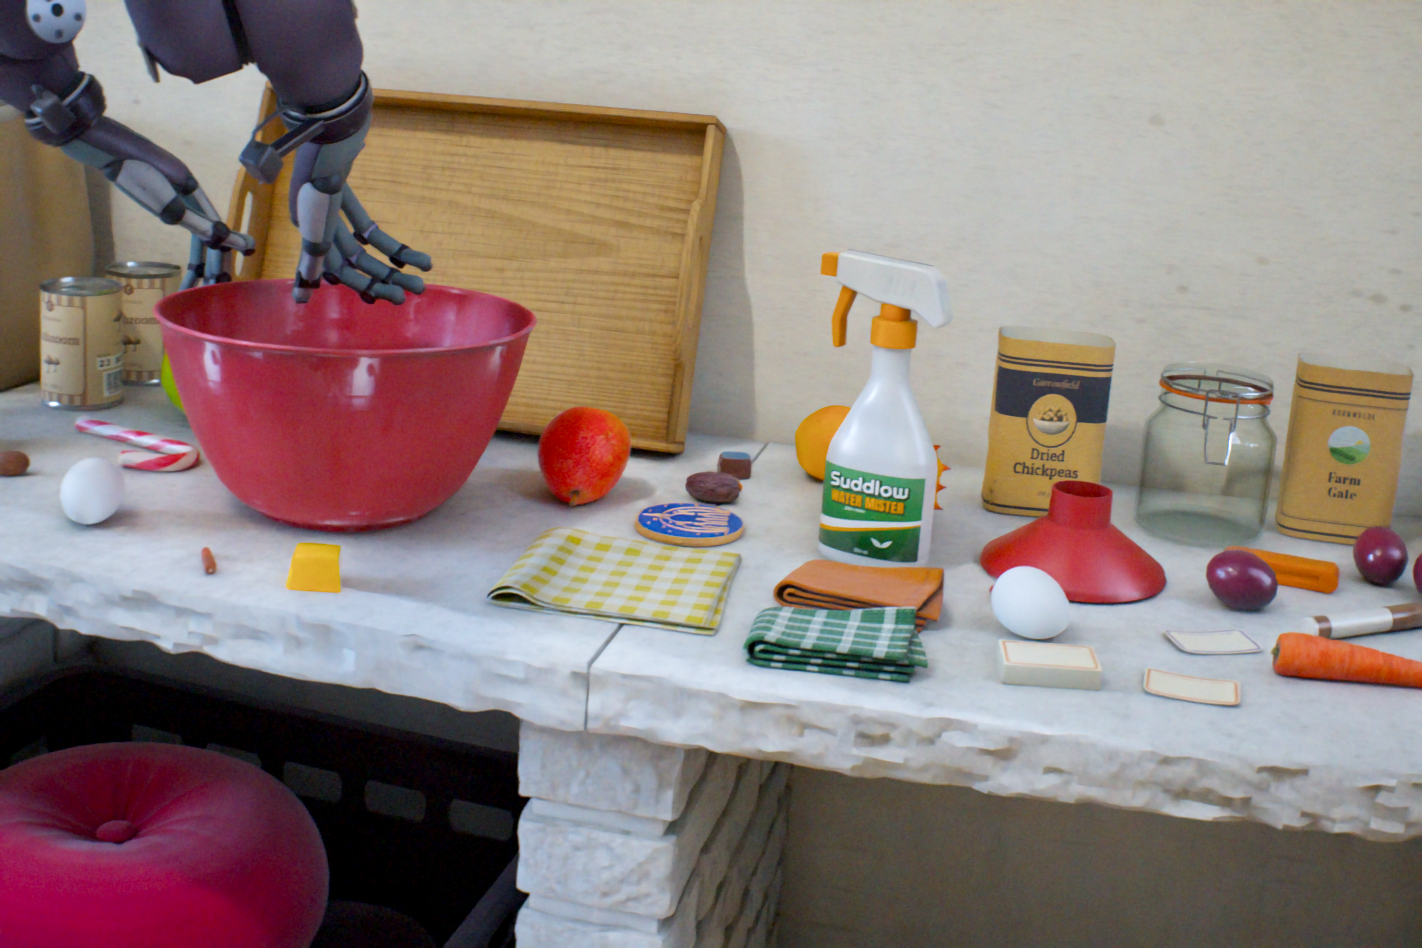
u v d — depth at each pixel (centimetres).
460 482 112.2
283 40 94.4
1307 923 141.0
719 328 143.5
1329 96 130.6
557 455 118.5
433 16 144.4
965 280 138.7
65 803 120.4
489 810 155.2
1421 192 130.2
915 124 137.6
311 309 124.6
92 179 153.7
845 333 111.8
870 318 140.8
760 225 141.5
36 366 141.1
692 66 140.5
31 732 141.9
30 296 140.0
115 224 153.9
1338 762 83.0
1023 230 137.1
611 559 107.0
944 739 86.7
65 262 145.1
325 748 144.1
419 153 144.5
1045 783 85.8
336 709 156.9
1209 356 135.6
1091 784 85.4
